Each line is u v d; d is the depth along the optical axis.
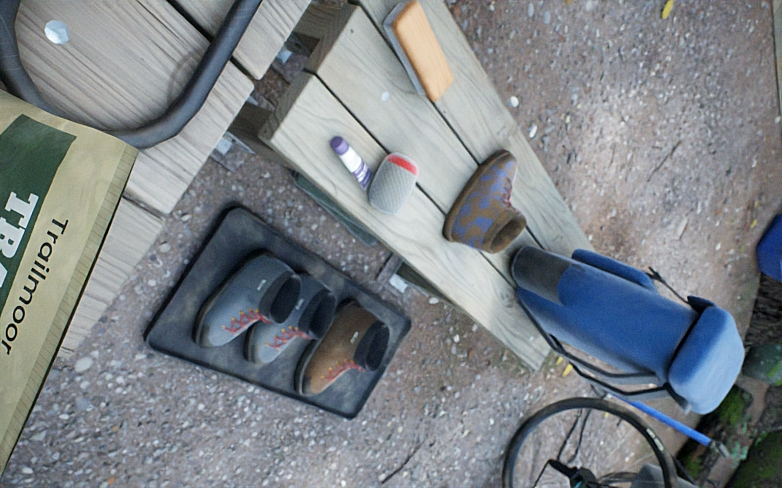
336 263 1.736
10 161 0.318
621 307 1.383
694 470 4.735
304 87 0.949
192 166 0.520
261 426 1.780
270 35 0.525
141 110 0.479
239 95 0.525
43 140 0.314
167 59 0.479
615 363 1.479
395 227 1.186
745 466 6.376
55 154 0.307
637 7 2.276
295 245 1.589
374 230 1.152
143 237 0.514
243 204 1.471
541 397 2.934
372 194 1.079
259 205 1.503
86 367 1.372
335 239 1.705
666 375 1.351
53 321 0.289
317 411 1.909
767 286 4.592
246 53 0.517
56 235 0.298
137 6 0.454
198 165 0.523
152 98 0.481
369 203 1.118
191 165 0.519
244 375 1.652
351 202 1.089
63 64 0.437
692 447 4.814
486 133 1.265
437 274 1.326
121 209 0.495
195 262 1.415
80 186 0.295
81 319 0.507
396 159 1.071
